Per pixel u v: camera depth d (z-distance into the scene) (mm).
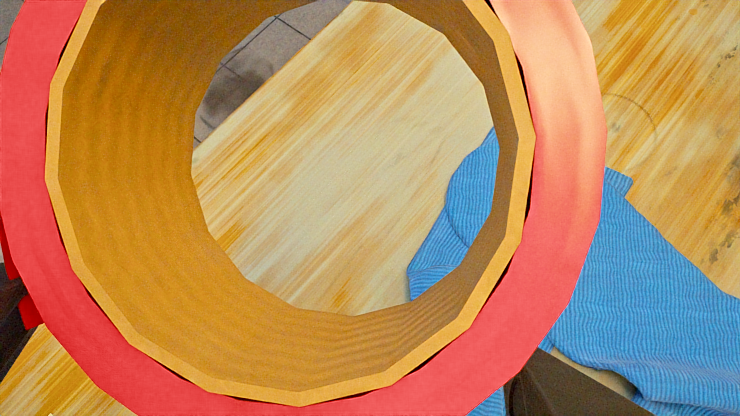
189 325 114
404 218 378
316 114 418
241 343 118
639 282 341
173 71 129
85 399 347
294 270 369
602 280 343
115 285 106
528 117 90
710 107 392
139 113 124
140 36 112
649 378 296
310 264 370
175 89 134
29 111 101
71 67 99
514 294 93
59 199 102
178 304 118
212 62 143
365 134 408
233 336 119
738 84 397
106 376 104
